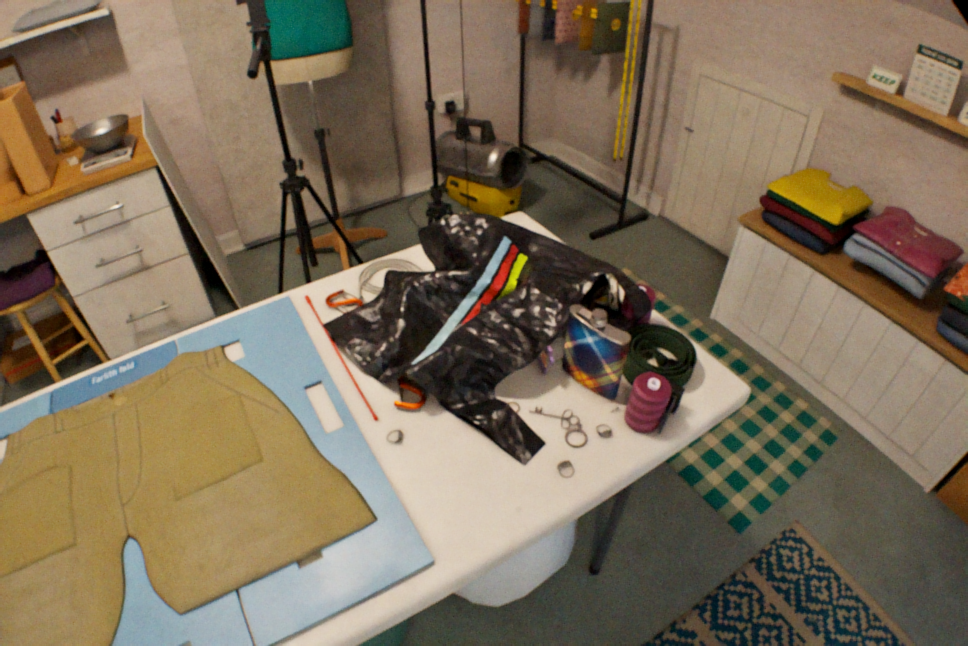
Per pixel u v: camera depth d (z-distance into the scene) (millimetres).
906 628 1054
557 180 2842
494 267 794
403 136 2554
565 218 2532
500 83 2650
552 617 1184
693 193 2291
